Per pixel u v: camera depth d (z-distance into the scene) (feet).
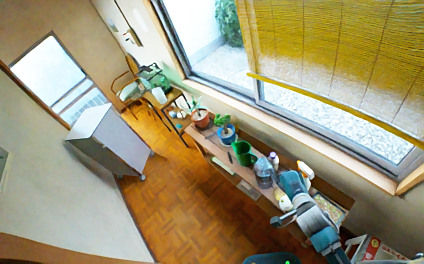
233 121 4.562
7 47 5.441
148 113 9.228
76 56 7.598
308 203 1.504
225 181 5.632
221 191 5.464
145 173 6.924
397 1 0.786
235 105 3.821
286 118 3.105
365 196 2.409
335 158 2.419
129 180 6.966
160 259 4.704
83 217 3.513
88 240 3.087
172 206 5.667
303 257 3.686
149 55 6.040
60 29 6.561
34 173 3.016
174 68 5.109
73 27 6.884
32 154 3.342
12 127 3.175
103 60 8.522
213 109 5.047
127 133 6.041
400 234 2.123
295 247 3.887
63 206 3.178
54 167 3.853
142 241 4.998
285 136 3.197
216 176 5.849
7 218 1.814
